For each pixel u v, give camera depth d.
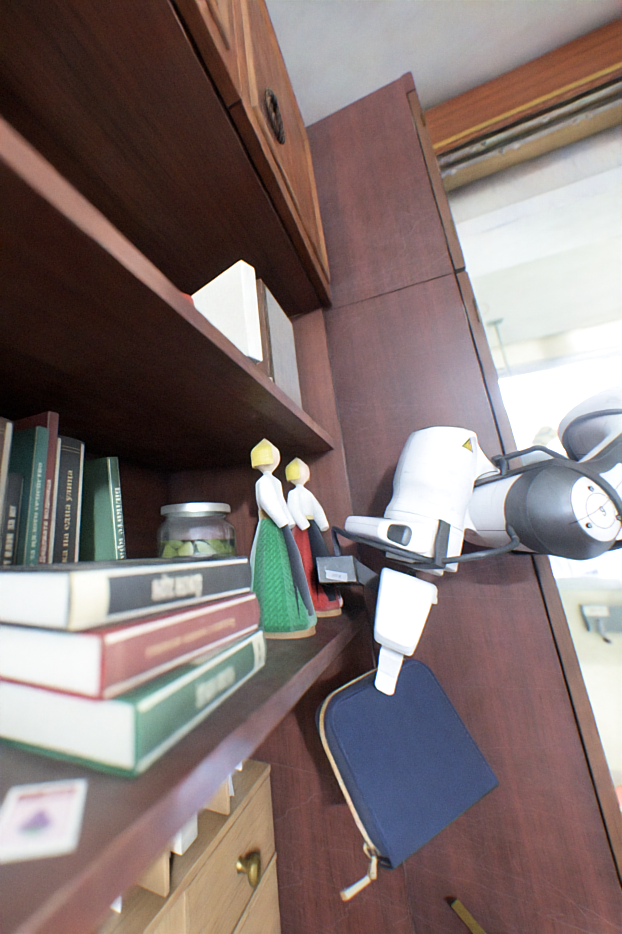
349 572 0.492
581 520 0.395
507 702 0.533
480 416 0.627
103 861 0.135
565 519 0.400
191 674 0.235
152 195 0.527
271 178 0.515
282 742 0.637
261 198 0.537
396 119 0.829
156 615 0.243
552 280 2.132
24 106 0.417
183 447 0.658
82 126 0.439
